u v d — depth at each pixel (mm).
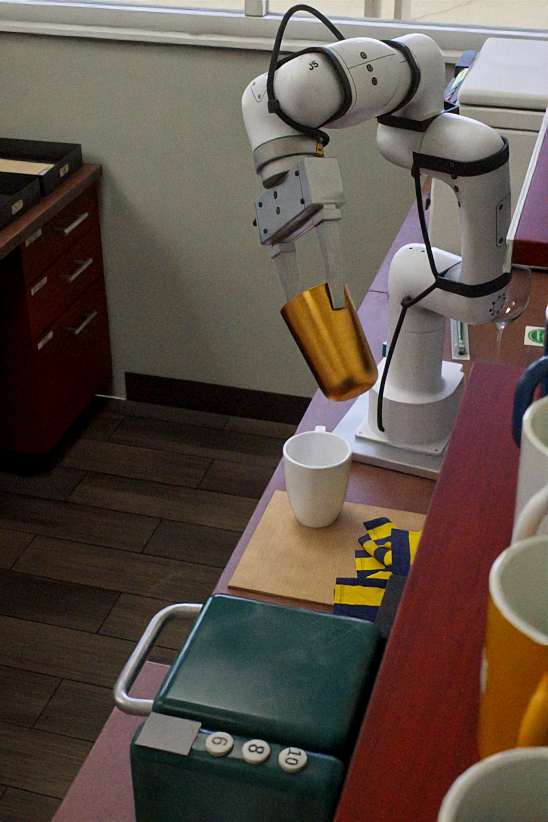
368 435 1702
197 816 826
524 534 558
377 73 1284
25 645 2669
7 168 3141
